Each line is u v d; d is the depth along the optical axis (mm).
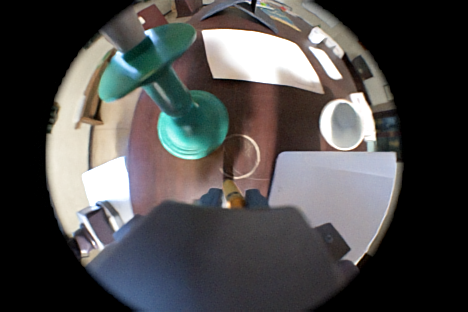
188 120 92
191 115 92
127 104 772
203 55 131
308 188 73
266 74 140
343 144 122
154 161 133
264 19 101
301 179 85
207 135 126
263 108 144
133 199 130
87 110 471
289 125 149
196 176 139
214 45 130
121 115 770
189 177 138
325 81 159
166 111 63
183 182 138
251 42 135
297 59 146
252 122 143
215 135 131
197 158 138
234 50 134
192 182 139
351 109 104
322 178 60
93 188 235
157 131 131
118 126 773
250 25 133
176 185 137
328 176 54
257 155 145
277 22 139
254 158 145
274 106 145
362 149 200
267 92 143
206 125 119
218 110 130
